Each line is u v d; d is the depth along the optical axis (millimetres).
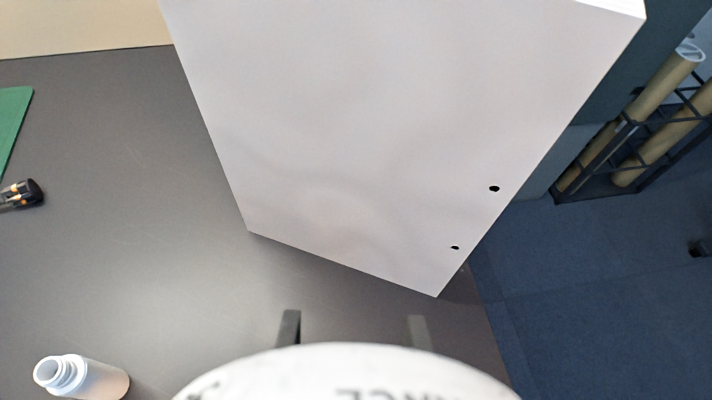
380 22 157
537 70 150
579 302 1266
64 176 428
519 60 149
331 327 355
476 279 1292
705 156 1656
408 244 306
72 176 429
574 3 126
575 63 142
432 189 237
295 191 299
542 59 146
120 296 360
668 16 787
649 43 846
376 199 268
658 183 1558
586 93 151
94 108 486
